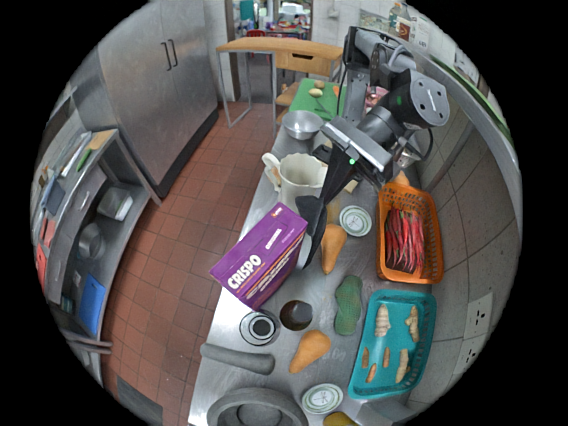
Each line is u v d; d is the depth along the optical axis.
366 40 0.253
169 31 0.846
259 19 5.861
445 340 0.289
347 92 0.451
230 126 2.101
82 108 0.755
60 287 0.523
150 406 0.675
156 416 0.615
